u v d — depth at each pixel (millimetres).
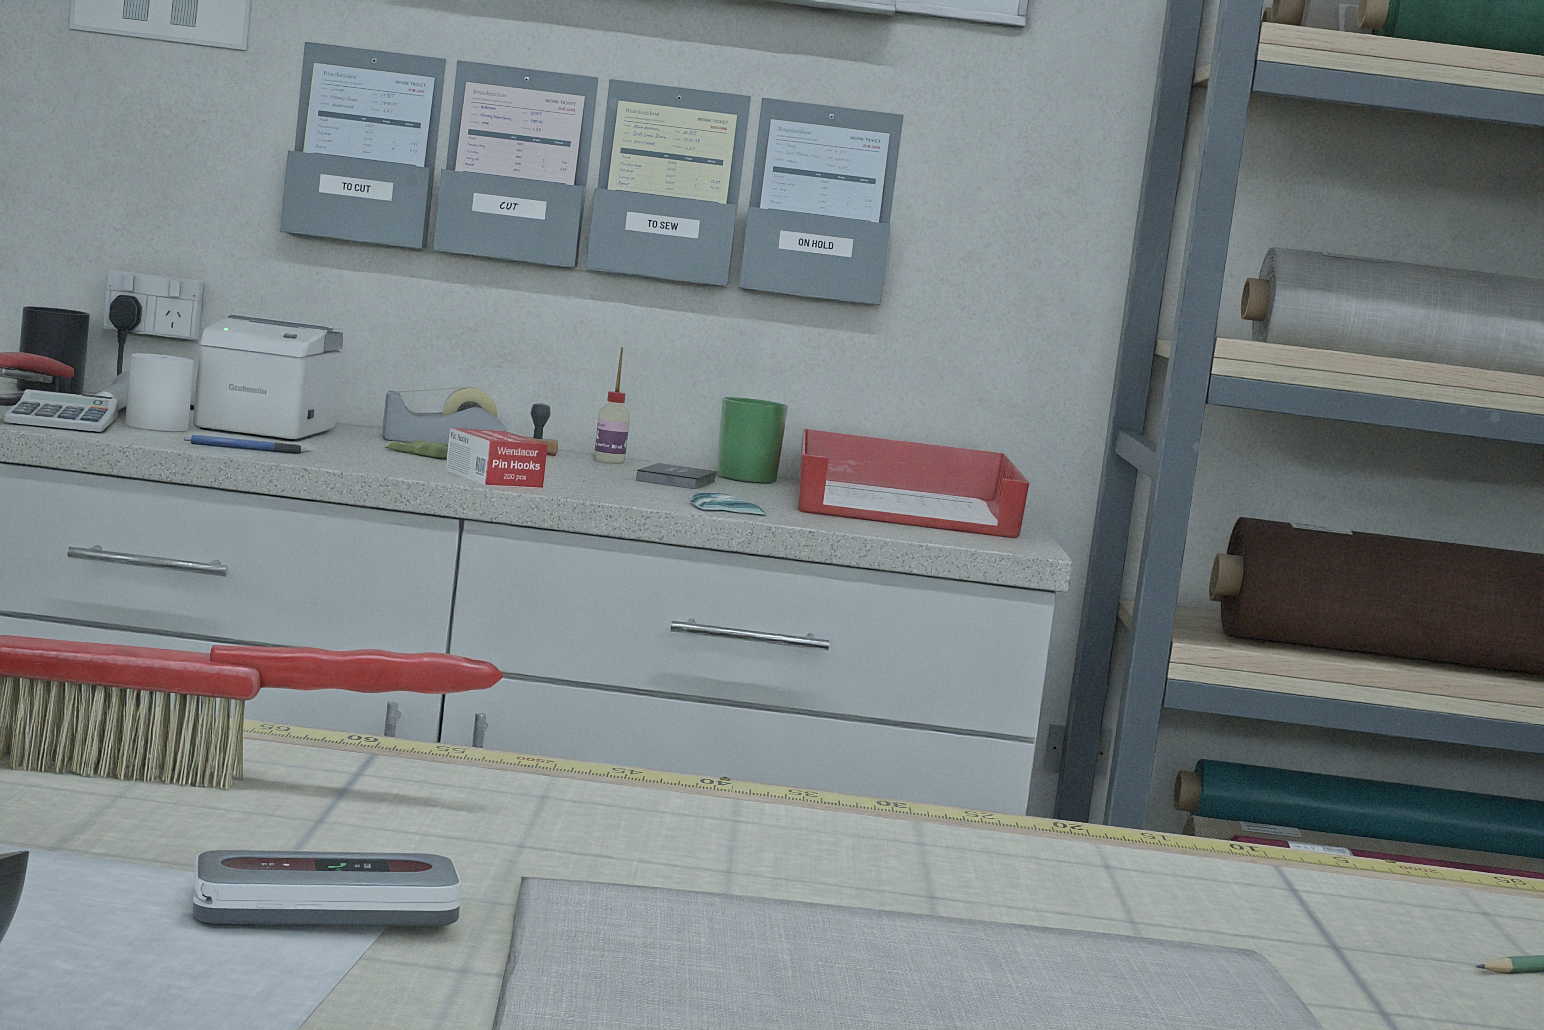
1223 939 1164
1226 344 2555
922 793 2600
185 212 3019
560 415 3040
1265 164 2985
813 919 1093
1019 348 3018
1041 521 3043
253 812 1179
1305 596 2762
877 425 3033
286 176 2973
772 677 2588
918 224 3002
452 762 1333
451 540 2577
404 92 2989
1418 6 2529
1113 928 1160
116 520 2582
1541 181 2980
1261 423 3023
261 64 2995
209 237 3022
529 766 1343
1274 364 2557
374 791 1247
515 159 2988
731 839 1239
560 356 3031
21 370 2811
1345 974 1130
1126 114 2981
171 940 972
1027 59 2975
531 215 2972
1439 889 1316
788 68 2982
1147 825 3087
